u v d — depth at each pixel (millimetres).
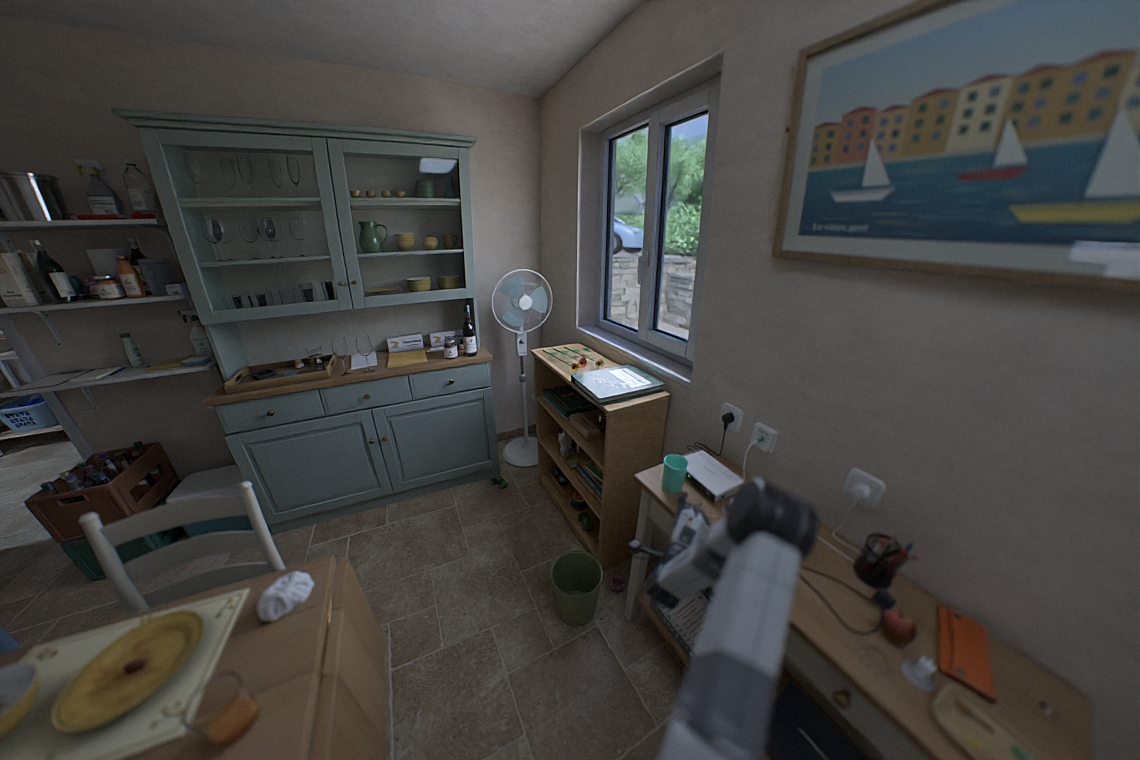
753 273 946
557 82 1746
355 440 1694
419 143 1514
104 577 1279
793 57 711
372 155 1600
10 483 1788
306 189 1545
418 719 968
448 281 1893
